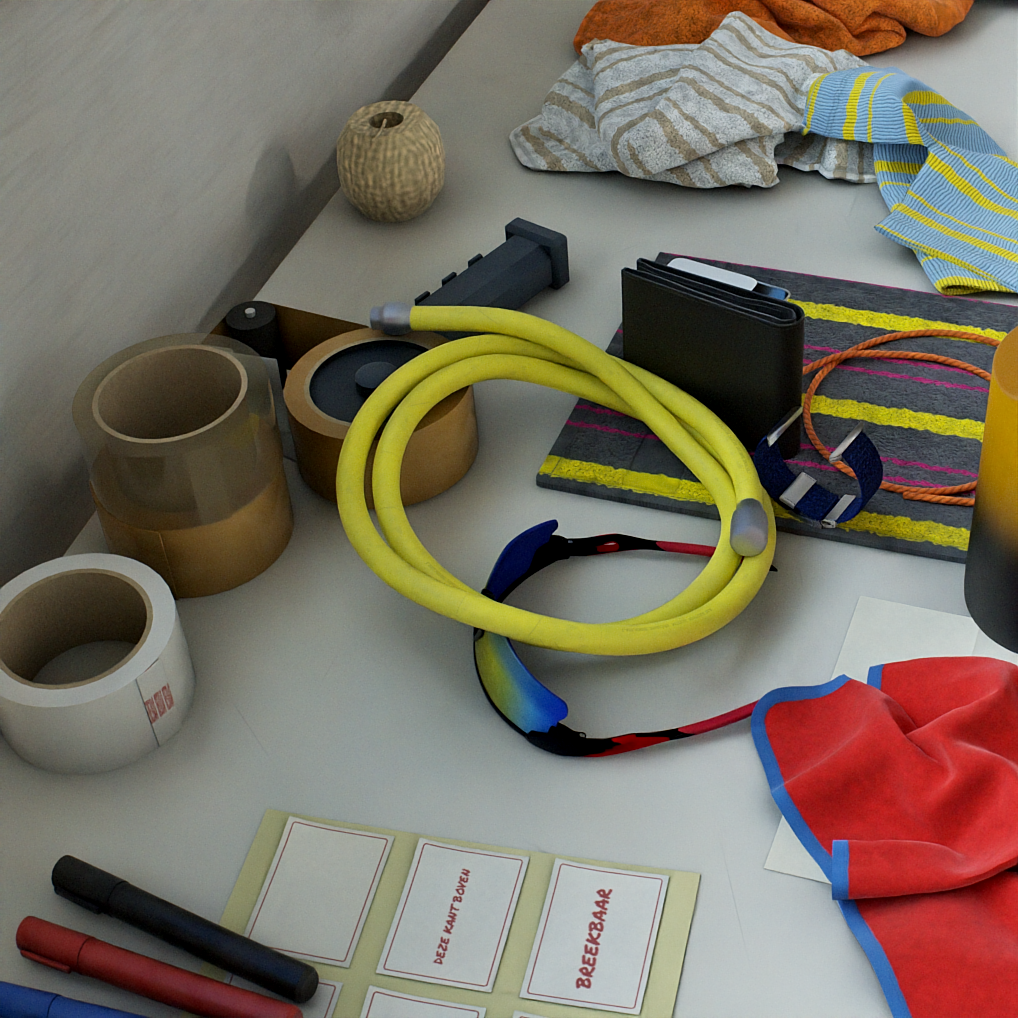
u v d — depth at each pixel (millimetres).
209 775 744
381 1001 645
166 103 991
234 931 672
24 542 892
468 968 661
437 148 1120
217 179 1073
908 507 893
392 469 835
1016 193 1147
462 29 1492
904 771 722
